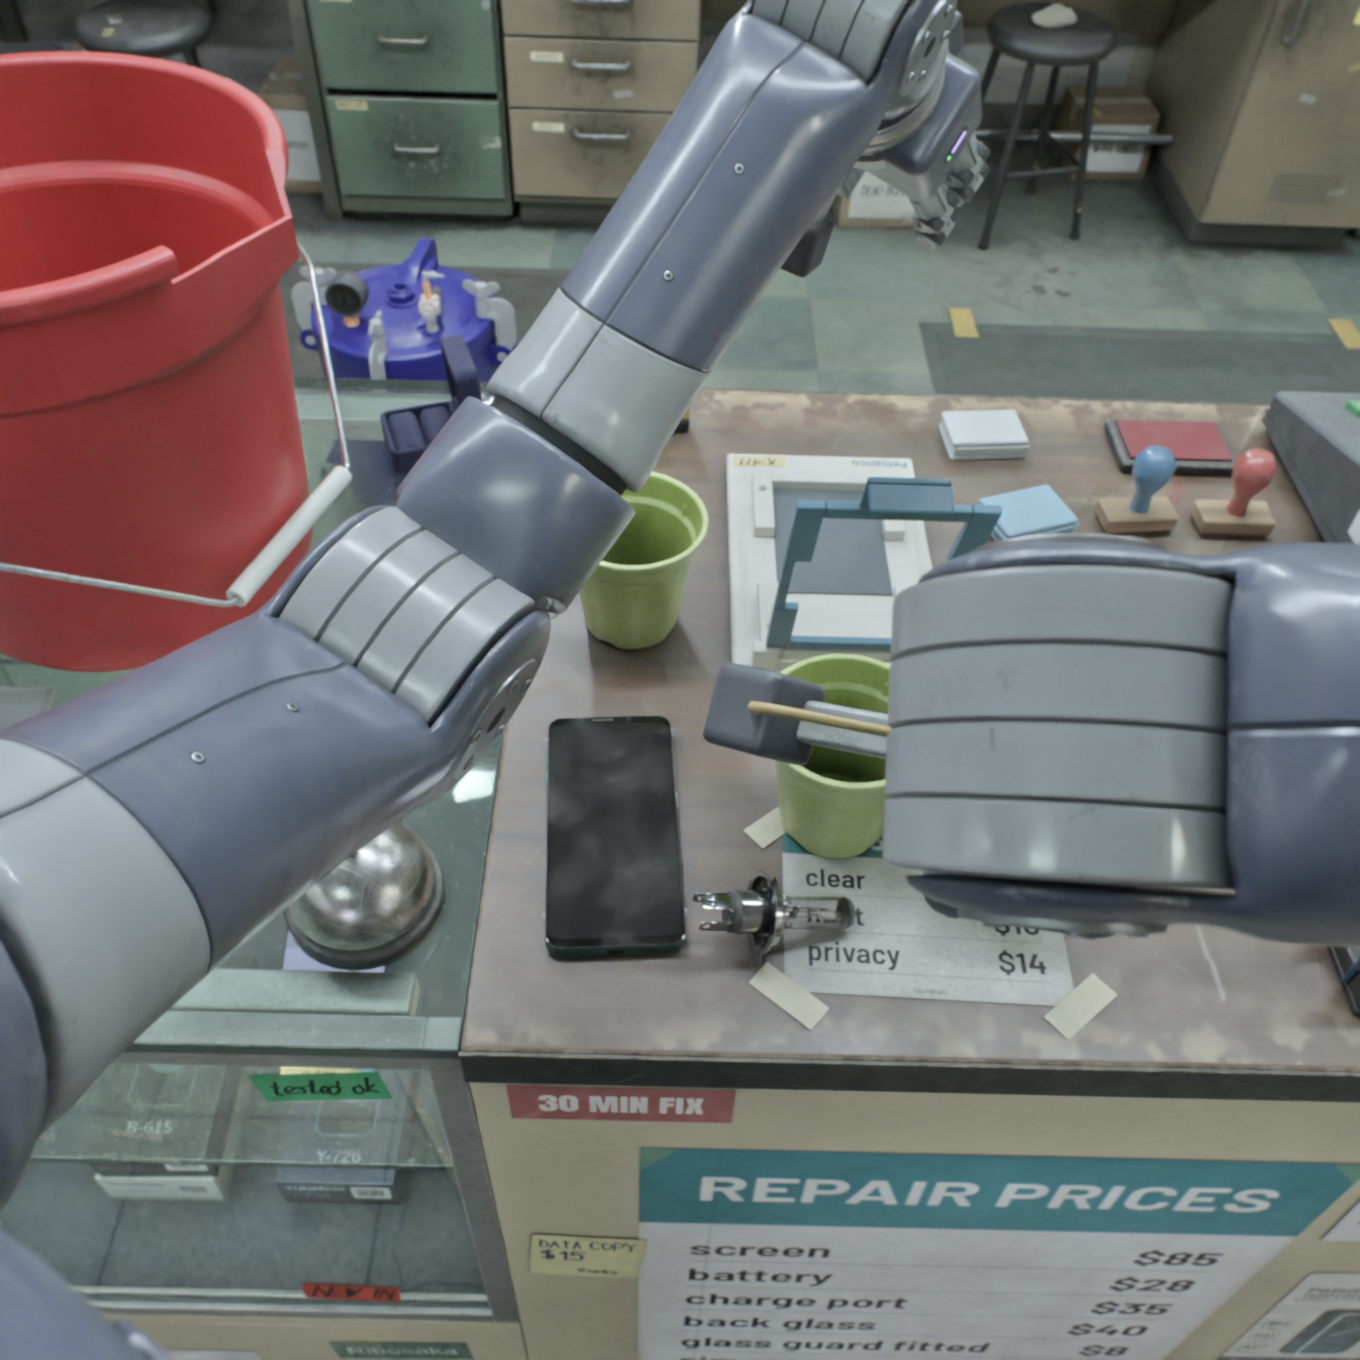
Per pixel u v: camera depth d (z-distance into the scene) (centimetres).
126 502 67.6
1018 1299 89.0
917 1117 67.1
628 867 67.7
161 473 67.7
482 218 309.2
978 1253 82.2
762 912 63.4
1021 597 21.5
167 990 30.5
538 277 290.8
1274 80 278.0
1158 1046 62.3
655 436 47.9
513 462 45.2
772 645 76.7
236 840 32.4
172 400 65.3
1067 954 65.8
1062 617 21.2
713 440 95.9
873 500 57.8
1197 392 265.4
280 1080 65.4
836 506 60.6
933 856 22.1
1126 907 21.1
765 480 89.5
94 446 64.3
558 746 73.3
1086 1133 68.3
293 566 81.6
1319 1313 90.4
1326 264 305.7
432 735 42.2
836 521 87.8
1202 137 302.8
